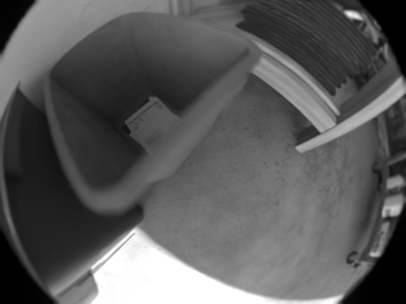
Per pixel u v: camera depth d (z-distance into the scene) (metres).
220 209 0.344
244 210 0.343
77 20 0.119
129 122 0.409
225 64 0.188
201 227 0.326
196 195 0.355
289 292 0.197
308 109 0.265
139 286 0.233
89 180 0.083
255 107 0.451
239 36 0.136
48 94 0.105
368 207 0.280
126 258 0.274
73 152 0.089
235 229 0.324
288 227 0.319
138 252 0.287
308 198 0.348
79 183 0.074
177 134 0.089
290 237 0.305
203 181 0.368
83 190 0.073
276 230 0.318
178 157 0.103
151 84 0.408
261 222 0.330
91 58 0.208
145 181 0.079
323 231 0.295
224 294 0.234
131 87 0.387
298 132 0.428
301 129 0.433
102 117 0.337
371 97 0.088
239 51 0.152
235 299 0.220
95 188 0.079
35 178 0.066
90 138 0.151
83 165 0.091
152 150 0.085
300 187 0.362
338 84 0.192
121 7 0.184
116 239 0.148
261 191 0.361
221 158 0.390
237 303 0.210
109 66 0.270
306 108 0.268
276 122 0.436
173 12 0.280
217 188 0.363
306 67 0.234
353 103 0.158
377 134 0.505
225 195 0.357
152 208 0.338
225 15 0.325
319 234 0.293
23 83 0.083
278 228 0.320
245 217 0.336
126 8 0.198
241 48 0.146
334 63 0.161
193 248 0.303
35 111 0.110
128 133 0.398
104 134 0.229
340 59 0.133
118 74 0.312
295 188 0.362
